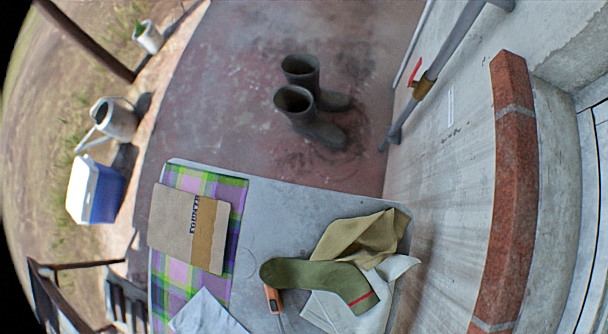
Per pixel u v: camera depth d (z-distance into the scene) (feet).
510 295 0.553
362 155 3.994
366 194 3.854
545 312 0.508
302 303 1.301
